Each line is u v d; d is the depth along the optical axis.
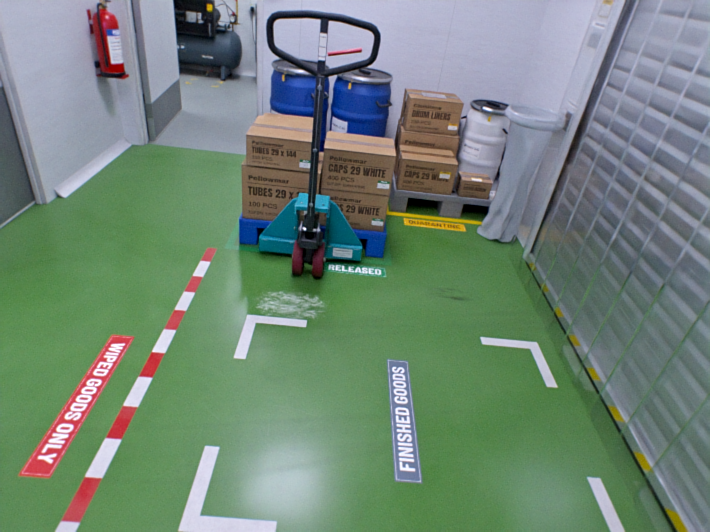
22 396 1.573
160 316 1.981
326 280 2.340
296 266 2.252
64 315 1.920
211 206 2.859
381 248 2.542
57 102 2.659
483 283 2.480
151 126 3.589
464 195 3.040
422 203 3.246
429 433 1.634
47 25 2.503
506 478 1.520
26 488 1.321
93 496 1.323
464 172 3.099
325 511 1.363
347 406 1.693
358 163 2.312
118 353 1.780
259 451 1.501
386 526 1.346
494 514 1.413
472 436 1.644
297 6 3.034
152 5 3.396
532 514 1.427
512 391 1.848
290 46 3.165
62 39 2.645
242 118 4.394
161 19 3.621
